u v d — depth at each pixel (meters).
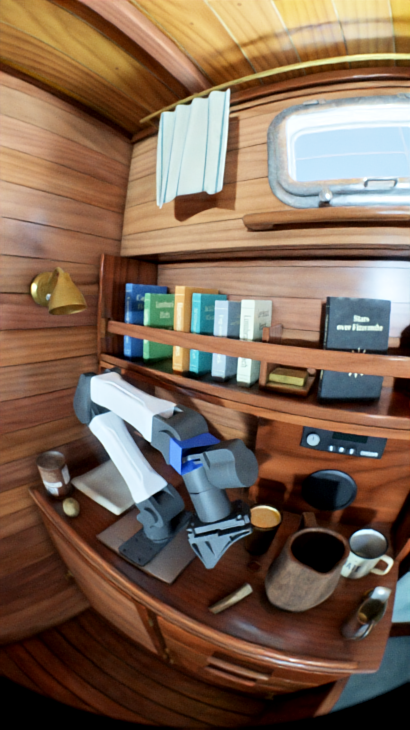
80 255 0.652
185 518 0.463
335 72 0.403
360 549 0.315
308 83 0.443
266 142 0.523
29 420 0.513
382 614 0.114
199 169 0.503
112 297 0.737
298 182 0.466
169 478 0.644
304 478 0.488
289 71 0.443
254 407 0.452
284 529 0.438
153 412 0.371
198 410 0.809
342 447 0.441
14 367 0.493
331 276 0.603
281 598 0.206
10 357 0.485
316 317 0.623
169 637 0.214
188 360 0.632
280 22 0.302
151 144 0.724
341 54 0.349
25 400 0.510
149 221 0.711
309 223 0.478
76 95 0.525
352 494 0.419
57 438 0.578
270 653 0.107
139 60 0.429
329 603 0.203
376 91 0.375
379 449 0.401
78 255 0.646
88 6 0.224
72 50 0.357
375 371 0.351
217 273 0.778
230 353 0.492
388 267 0.527
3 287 0.470
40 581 0.374
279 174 0.487
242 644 0.132
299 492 0.491
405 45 0.251
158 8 0.279
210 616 0.208
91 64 0.418
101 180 0.683
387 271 0.528
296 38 0.337
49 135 0.510
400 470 0.374
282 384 0.532
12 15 0.189
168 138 0.560
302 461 0.495
